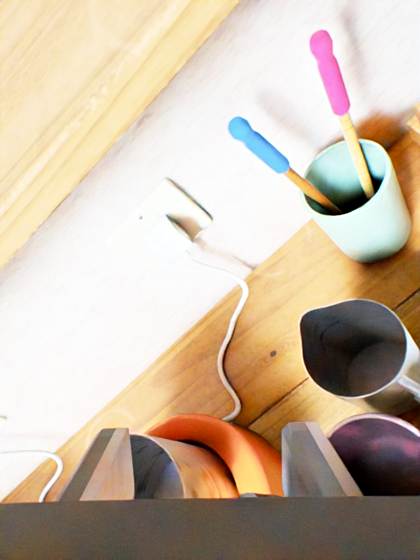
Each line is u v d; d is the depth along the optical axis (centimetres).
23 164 20.4
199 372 63.5
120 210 48.0
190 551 6.7
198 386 63.0
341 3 43.2
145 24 18.5
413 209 54.6
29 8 23.4
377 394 40.9
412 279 52.6
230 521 7.2
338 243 53.0
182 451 43.8
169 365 66.3
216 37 40.3
